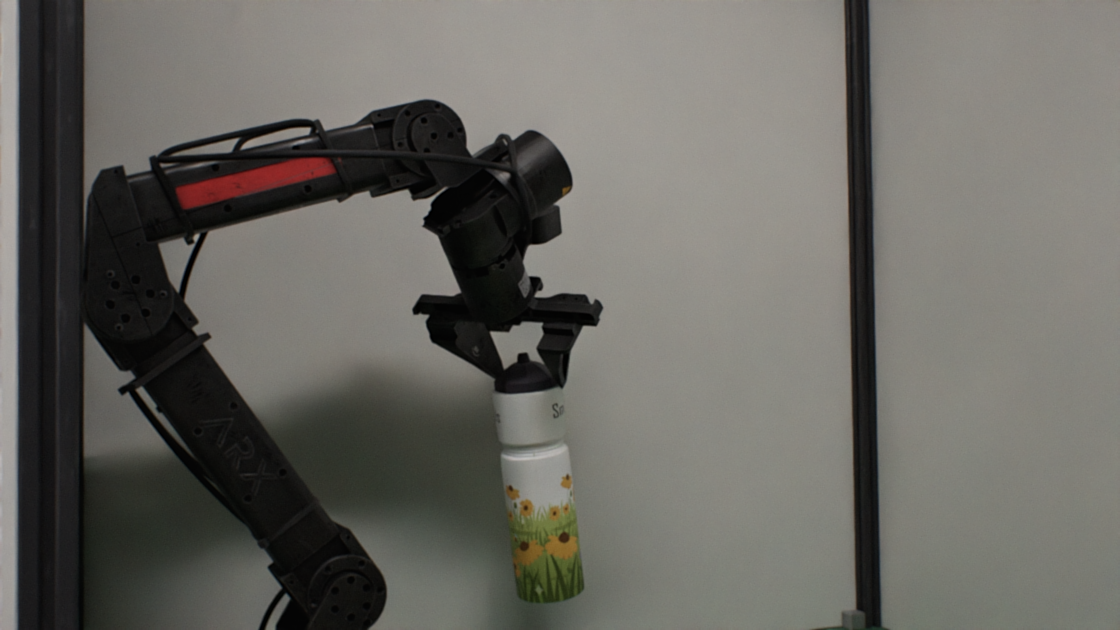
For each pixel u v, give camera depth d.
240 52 1.098
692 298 1.256
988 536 1.149
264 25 1.107
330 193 0.869
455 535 1.156
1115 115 1.007
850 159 1.325
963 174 1.182
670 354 1.245
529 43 1.200
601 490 1.212
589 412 1.210
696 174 1.263
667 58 1.255
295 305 1.108
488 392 1.172
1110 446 1.012
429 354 1.152
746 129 1.287
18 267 0.418
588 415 1.210
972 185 1.170
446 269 1.161
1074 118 1.049
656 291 1.242
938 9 1.217
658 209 1.246
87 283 0.783
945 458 1.207
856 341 1.319
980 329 1.160
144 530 1.054
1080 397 1.043
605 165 1.226
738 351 1.274
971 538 1.171
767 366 1.286
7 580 0.413
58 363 0.421
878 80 1.310
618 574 1.216
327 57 1.127
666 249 1.247
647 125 1.244
